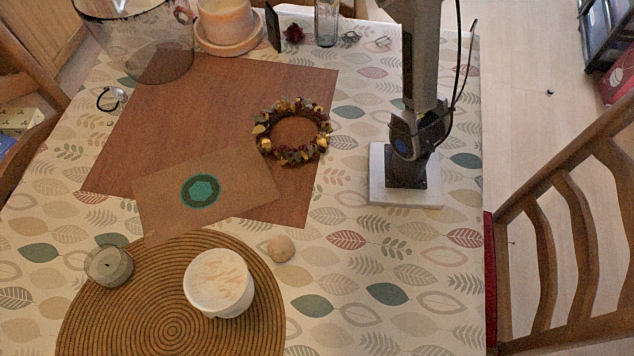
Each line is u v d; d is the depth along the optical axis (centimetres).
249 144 81.5
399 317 66.3
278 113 85.7
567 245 153.8
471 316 66.0
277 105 84.8
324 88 91.3
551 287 83.3
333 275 69.9
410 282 69.1
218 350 63.7
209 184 79.1
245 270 59.3
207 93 91.1
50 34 183.7
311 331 65.4
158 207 76.8
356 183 79.0
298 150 83.0
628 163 68.8
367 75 93.2
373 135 84.7
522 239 155.3
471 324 65.4
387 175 77.0
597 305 142.6
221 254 61.2
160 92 91.4
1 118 181.0
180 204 77.0
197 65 95.5
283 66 94.9
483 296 68.1
